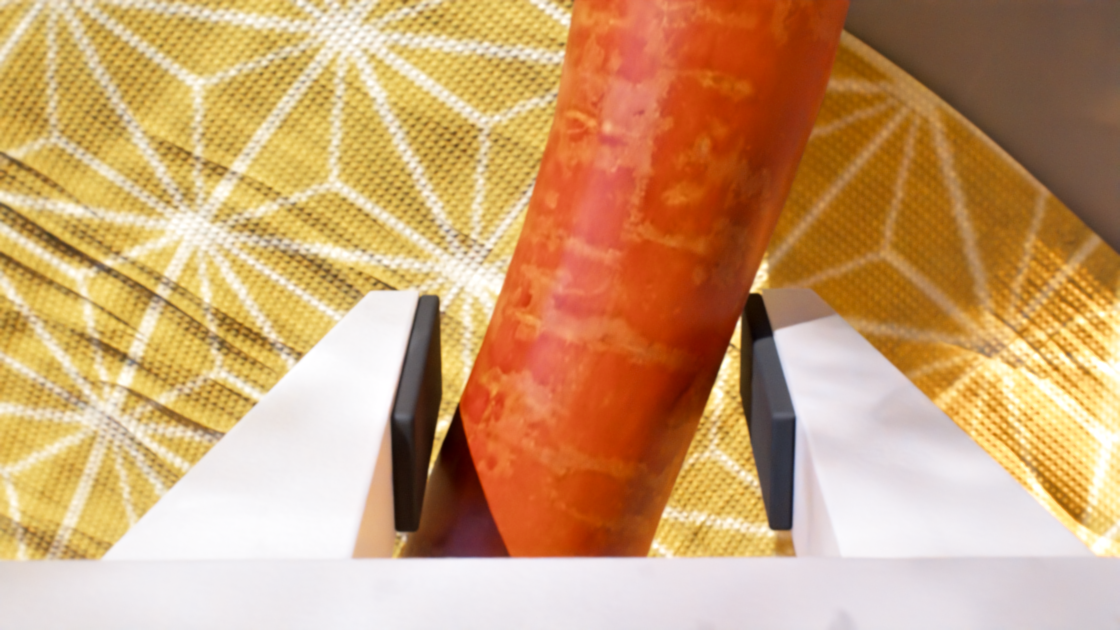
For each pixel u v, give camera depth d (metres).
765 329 0.179
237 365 0.212
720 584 0.102
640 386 0.170
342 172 0.206
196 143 0.205
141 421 0.214
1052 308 0.209
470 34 0.201
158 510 0.141
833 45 0.173
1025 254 0.208
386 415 0.158
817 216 0.207
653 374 0.170
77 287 0.210
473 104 0.203
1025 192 0.206
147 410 0.214
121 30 0.201
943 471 0.146
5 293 0.210
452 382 0.213
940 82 0.204
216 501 0.142
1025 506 0.139
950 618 0.099
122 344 0.212
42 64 0.203
